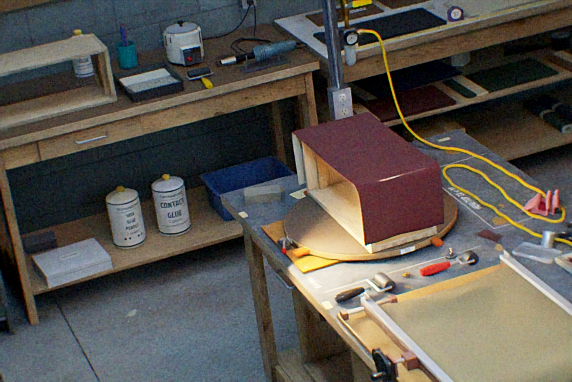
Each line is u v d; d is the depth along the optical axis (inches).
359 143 194.98
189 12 274.45
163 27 273.58
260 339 222.31
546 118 292.25
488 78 281.25
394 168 186.25
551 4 270.59
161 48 273.27
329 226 195.98
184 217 266.15
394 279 184.17
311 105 260.82
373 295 181.09
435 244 188.40
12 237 248.52
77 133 245.69
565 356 159.88
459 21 266.59
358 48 259.90
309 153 203.38
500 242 189.76
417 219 187.54
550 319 167.12
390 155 190.15
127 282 266.18
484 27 268.57
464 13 269.30
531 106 298.06
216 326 247.55
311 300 184.26
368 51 259.91
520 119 296.52
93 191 279.96
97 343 247.21
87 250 260.37
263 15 280.22
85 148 247.17
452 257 186.81
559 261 181.35
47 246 267.60
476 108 305.41
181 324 249.63
